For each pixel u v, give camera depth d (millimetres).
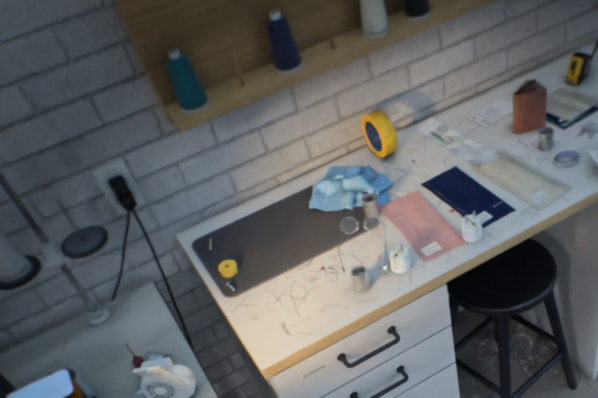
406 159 1711
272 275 1489
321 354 1391
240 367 2059
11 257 1257
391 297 1408
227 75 1437
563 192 1552
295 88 1587
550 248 2026
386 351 1500
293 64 1420
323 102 1648
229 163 1616
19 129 1330
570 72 1815
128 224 1473
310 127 1672
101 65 1337
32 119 1332
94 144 1424
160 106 1447
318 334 1366
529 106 1668
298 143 1682
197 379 1384
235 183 1658
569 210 1533
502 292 1750
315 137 1697
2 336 1583
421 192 1619
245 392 2139
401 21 1521
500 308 1713
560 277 2059
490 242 1478
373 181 1641
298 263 1504
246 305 1445
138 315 1526
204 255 1561
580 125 1713
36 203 1436
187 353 1433
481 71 1846
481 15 1734
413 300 1445
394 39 1491
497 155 1669
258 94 1403
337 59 1449
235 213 1655
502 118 1775
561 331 1978
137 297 1565
